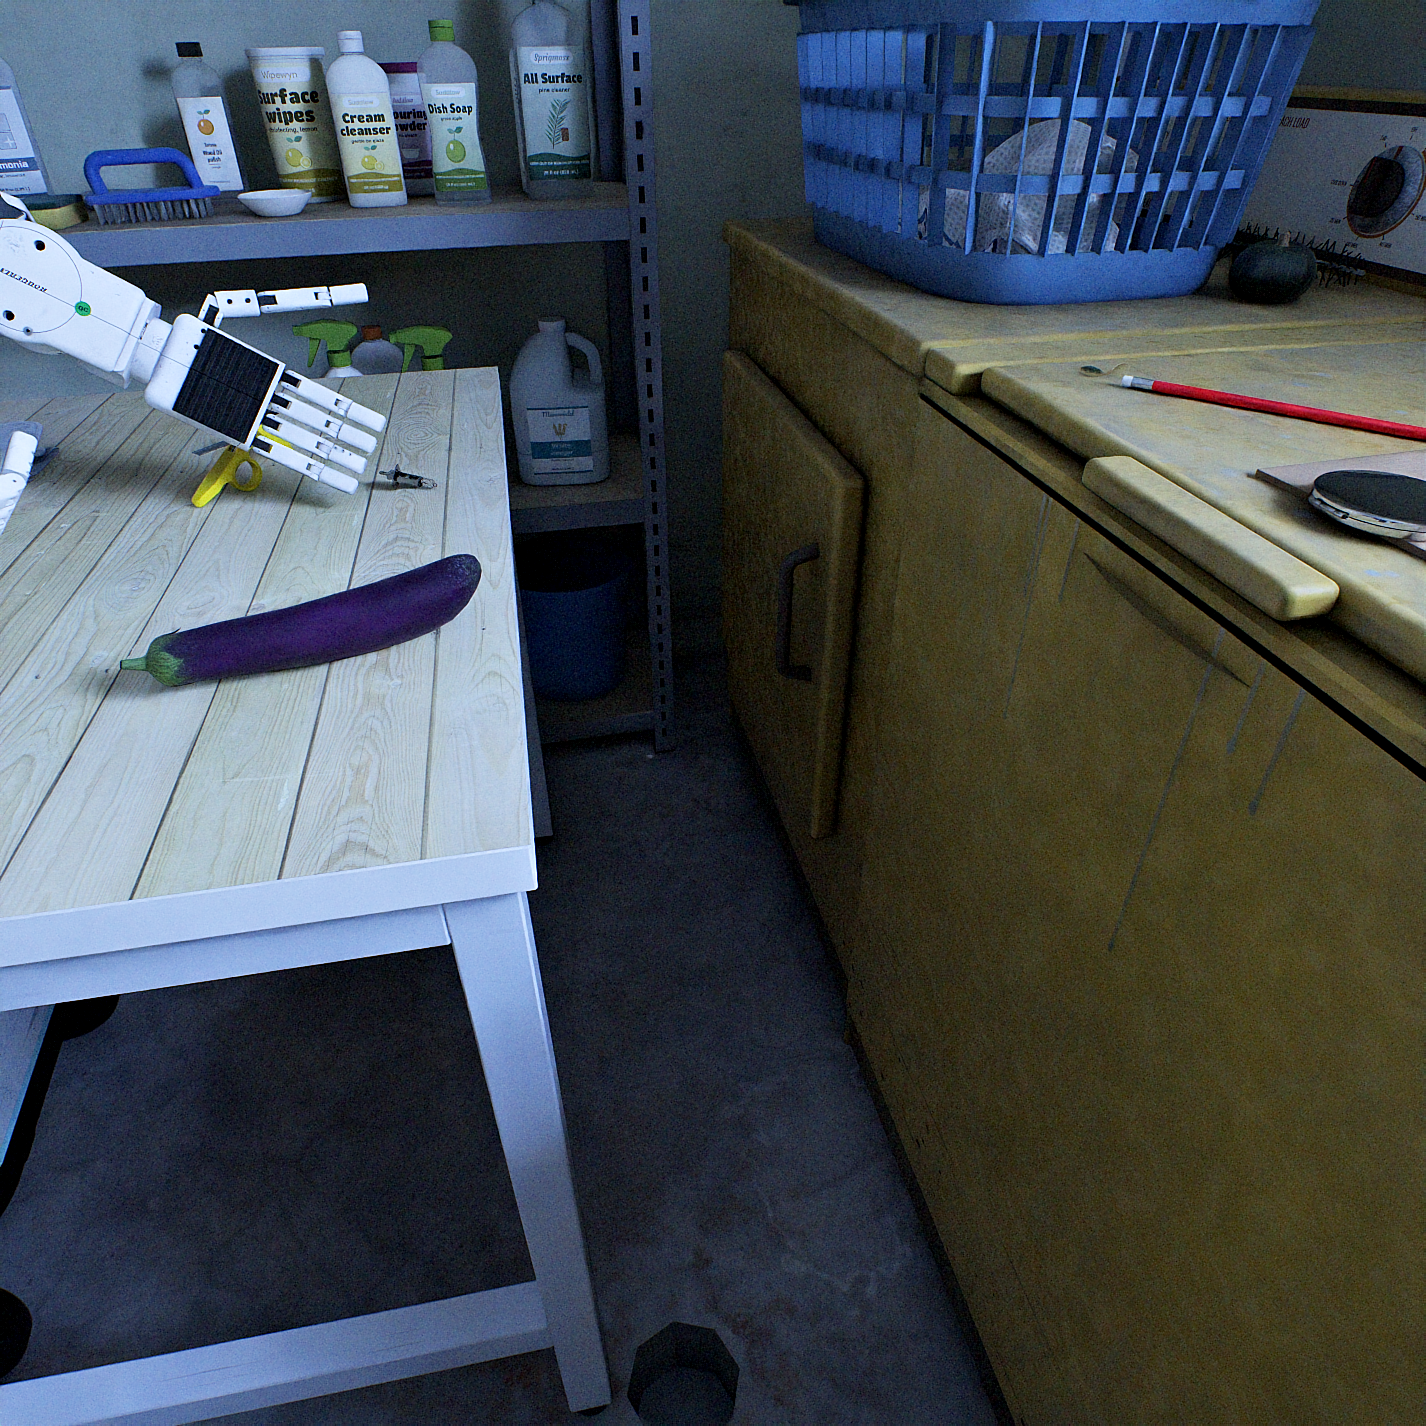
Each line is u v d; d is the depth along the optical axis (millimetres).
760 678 1358
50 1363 970
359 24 1372
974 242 842
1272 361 697
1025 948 700
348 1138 1180
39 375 1543
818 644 1053
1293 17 752
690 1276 1043
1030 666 641
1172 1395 577
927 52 1164
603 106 1484
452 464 917
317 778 519
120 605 687
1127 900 563
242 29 1347
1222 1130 501
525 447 1532
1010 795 694
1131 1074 581
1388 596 394
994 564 673
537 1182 669
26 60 1314
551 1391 951
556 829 1652
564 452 1536
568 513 1514
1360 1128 408
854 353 929
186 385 742
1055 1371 736
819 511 988
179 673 564
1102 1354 658
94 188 1193
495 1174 1141
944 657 777
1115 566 533
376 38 1386
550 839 1622
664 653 1700
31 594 703
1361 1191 411
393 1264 1054
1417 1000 372
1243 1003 473
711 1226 1088
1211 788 477
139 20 1317
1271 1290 477
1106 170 922
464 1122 1197
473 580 632
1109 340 756
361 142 1260
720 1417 1032
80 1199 1115
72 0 1289
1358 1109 408
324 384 1150
